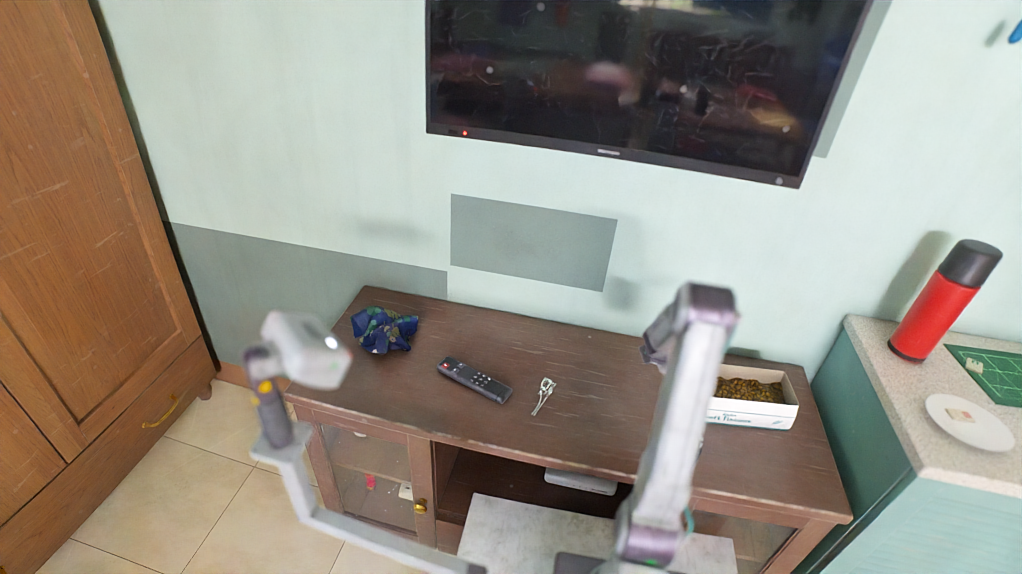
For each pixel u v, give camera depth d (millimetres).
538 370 1177
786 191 998
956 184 903
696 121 890
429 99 990
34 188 1037
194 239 1496
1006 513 802
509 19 869
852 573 1002
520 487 1310
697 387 554
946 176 900
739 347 1240
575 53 876
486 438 1013
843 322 1115
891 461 868
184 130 1275
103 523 1396
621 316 1275
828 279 1079
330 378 536
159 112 1261
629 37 839
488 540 968
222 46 1113
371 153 1185
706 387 552
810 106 824
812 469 966
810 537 954
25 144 1003
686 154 928
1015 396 901
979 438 810
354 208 1286
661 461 572
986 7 753
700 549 961
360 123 1147
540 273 1261
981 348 1016
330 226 1337
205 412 1770
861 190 956
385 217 1279
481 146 1111
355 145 1183
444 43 920
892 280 1041
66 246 1133
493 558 938
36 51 991
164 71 1187
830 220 1006
